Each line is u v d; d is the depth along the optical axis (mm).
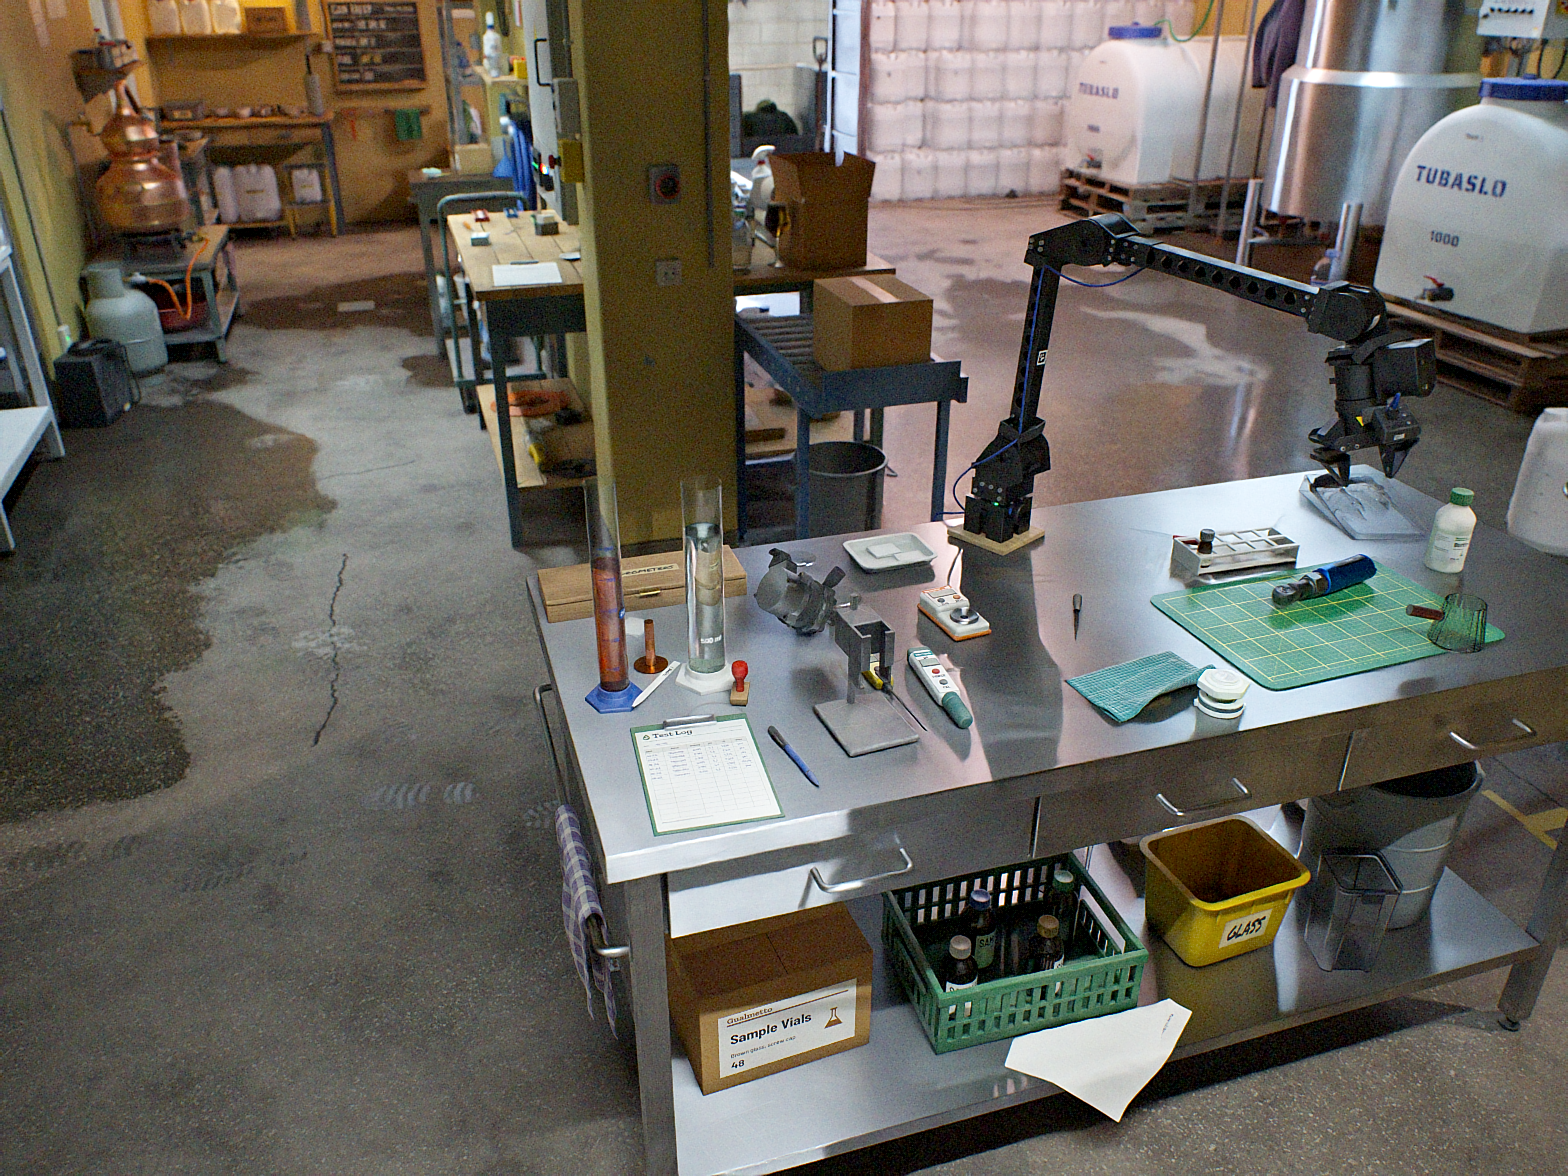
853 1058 1906
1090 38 9881
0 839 2727
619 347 3520
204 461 4818
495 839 2728
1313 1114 2067
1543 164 5162
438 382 5723
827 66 12549
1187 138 8689
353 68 8876
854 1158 1995
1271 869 2127
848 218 3951
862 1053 1915
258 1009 2282
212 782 2919
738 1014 1791
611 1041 2214
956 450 4907
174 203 5745
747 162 12095
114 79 6311
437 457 4849
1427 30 6419
